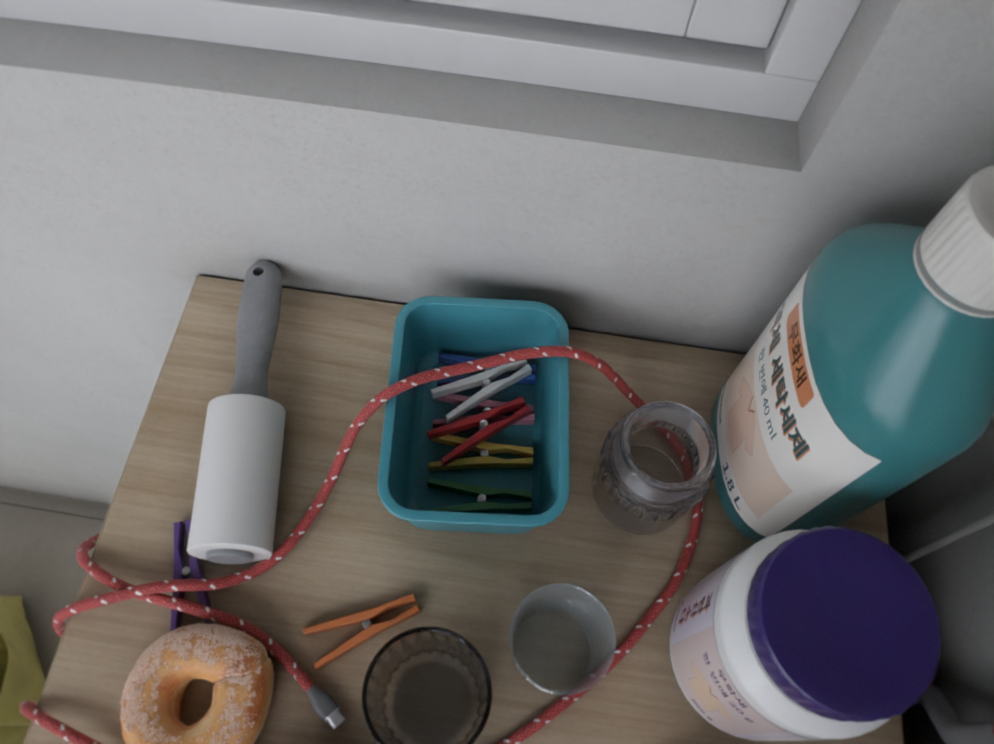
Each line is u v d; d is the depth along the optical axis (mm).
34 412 990
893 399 341
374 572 505
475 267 543
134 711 436
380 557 509
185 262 594
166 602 474
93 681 467
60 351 791
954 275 305
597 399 568
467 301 526
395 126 428
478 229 503
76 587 1349
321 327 586
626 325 584
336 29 419
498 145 430
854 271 364
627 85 426
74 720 456
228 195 508
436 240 521
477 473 535
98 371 826
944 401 335
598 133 420
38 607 1330
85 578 495
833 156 401
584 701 475
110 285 645
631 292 543
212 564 502
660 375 580
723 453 514
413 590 501
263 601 493
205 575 499
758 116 432
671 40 413
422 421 551
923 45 334
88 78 427
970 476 547
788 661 346
